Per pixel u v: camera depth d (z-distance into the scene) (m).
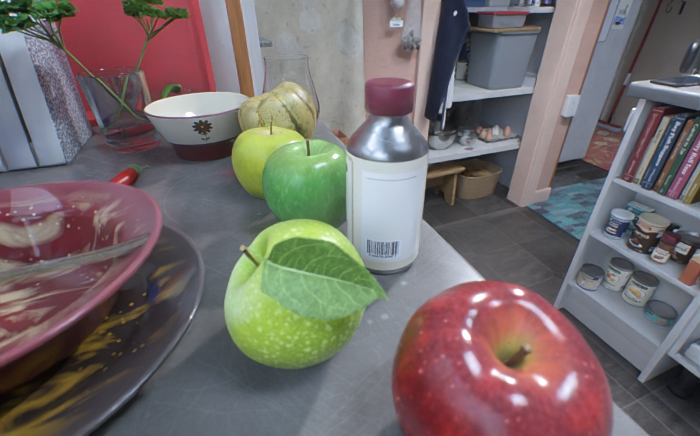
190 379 0.185
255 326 0.152
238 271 0.183
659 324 1.162
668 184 0.985
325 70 1.349
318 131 0.540
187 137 0.406
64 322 0.140
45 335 0.134
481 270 1.656
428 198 2.267
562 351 0.120
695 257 0.959
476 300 0.132
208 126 0.401
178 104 0.476
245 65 0.580
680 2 2.829
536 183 2.102
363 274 0.146
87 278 0.230
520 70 1.862
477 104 2.308
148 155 0.460
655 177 1.007
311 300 0.148
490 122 2.431
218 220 0.321
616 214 1.149
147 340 0.188
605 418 0.109
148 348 0.181
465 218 2.055
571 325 0.129
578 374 0.113
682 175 0.953
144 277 0.242
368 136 0.214
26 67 0.401
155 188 0.377
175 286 0.223
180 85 0.577
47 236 0.238
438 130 2.089
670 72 2.979
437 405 0.112
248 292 0.156
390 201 0.222
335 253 0.145
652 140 1.008
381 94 0.201
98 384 0.167
